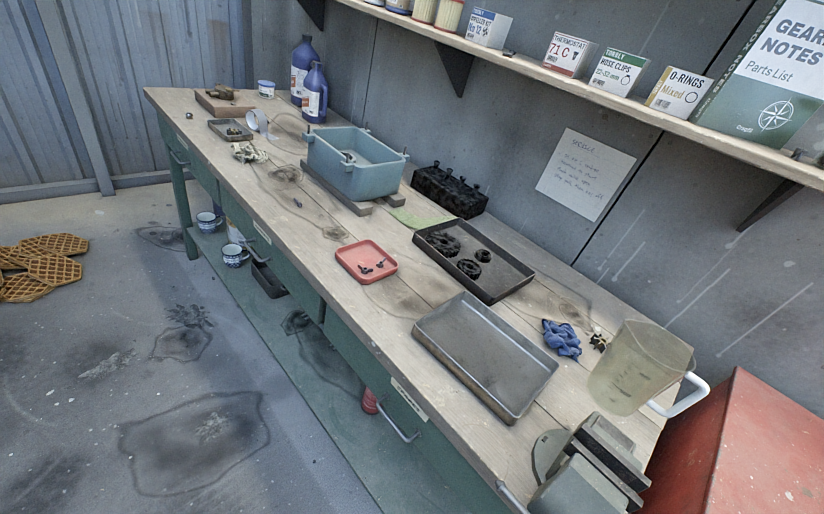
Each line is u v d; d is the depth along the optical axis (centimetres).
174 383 141.0
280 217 94.7
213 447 126.8
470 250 103.5
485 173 125.2
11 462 110.8
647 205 93.1
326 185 111.1
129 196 223.5
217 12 214.2
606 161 96.4
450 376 67.8
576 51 79.0
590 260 108.1
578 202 104.9
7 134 184.0
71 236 180.6
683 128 64.2
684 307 94.1
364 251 91.3
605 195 99.1
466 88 120.4
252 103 155.3
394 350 69.5
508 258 101.9
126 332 152.9
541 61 99.0
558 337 77.3
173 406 134.3
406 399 70.5
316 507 120.2
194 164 126.2
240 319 171.6
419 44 128.6
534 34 100.1
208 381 144.7
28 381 129.4
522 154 113.3
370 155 119.3
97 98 198.0
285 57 192.8
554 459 57.3
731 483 59.9
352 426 122.2
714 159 81.0
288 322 149.9
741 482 60.5
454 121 127.8
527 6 99.2
